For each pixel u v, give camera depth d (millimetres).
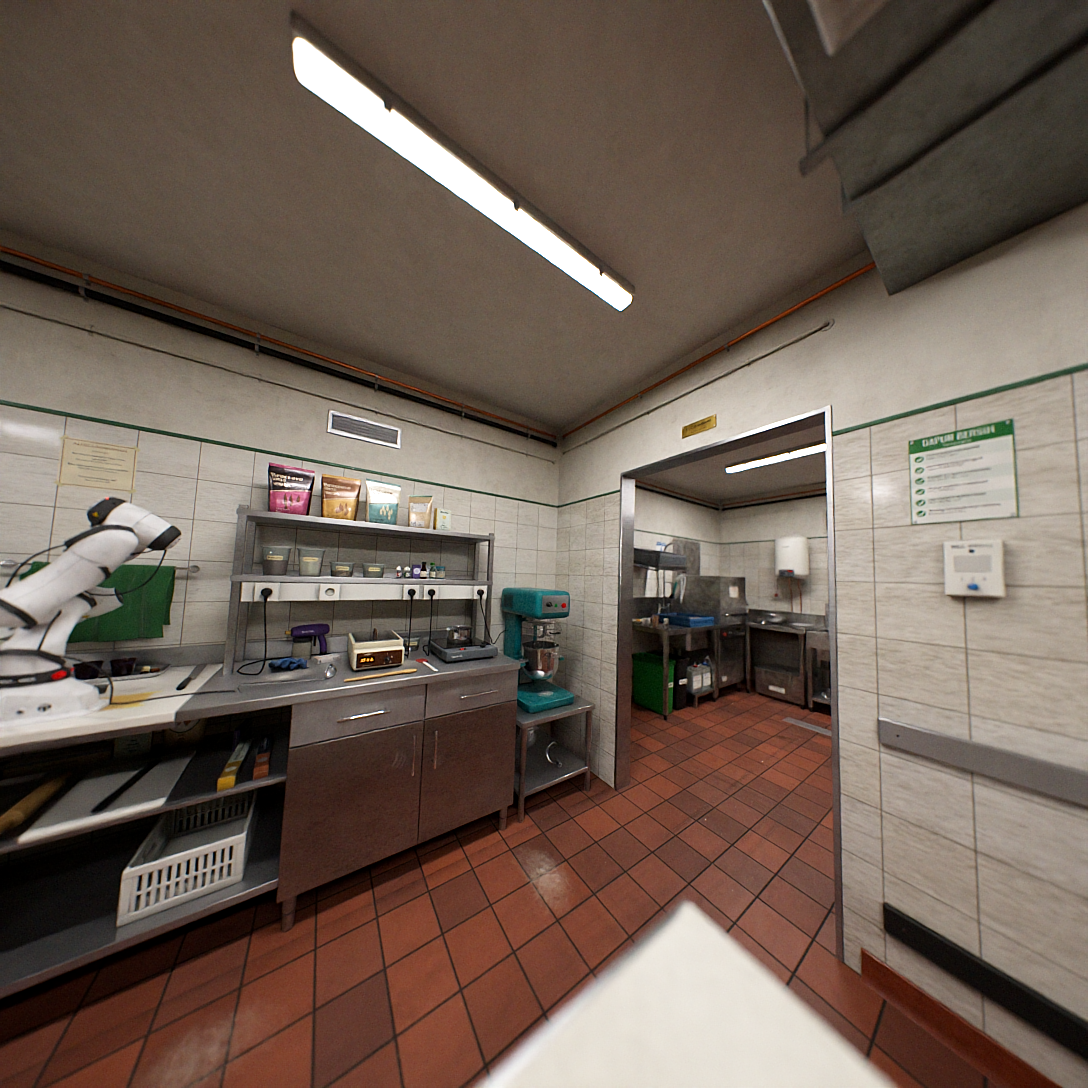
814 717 3388
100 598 1231
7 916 1064
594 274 1323
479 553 2412
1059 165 814
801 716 3402
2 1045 915
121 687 1238
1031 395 940
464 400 2383
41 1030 946
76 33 809
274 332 1770
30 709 947
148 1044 926
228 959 1132
